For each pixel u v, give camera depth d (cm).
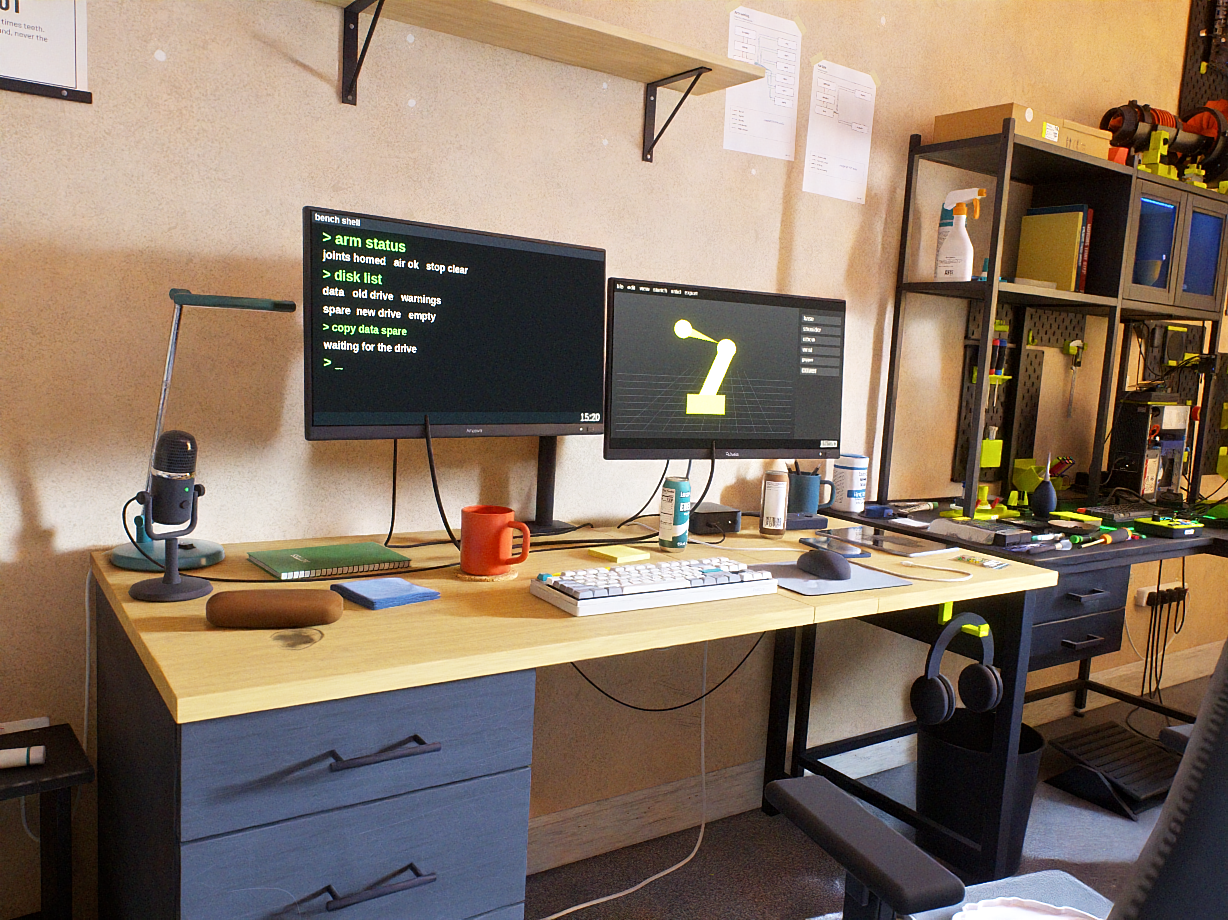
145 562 140.8
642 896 200.3
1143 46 295.9
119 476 152.8
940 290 234.7
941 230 245.0
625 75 192.7
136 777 120.3
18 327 142.6
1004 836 187.1
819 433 195.9
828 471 243.0
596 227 195.7
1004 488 280.3
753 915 196.0
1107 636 214.3
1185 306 272.1
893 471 256.9
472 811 118.1
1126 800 259.3
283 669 104.8
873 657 262.4
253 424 163.2
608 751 215.3
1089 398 304.9
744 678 236.1
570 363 164.9
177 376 155.6
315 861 107.6
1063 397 296.8
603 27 166.9
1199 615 366.8
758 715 240.5
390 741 110.7
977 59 253.9
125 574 139.4
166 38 148.4
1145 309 260.3
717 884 206.5
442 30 171.1
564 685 206.3
